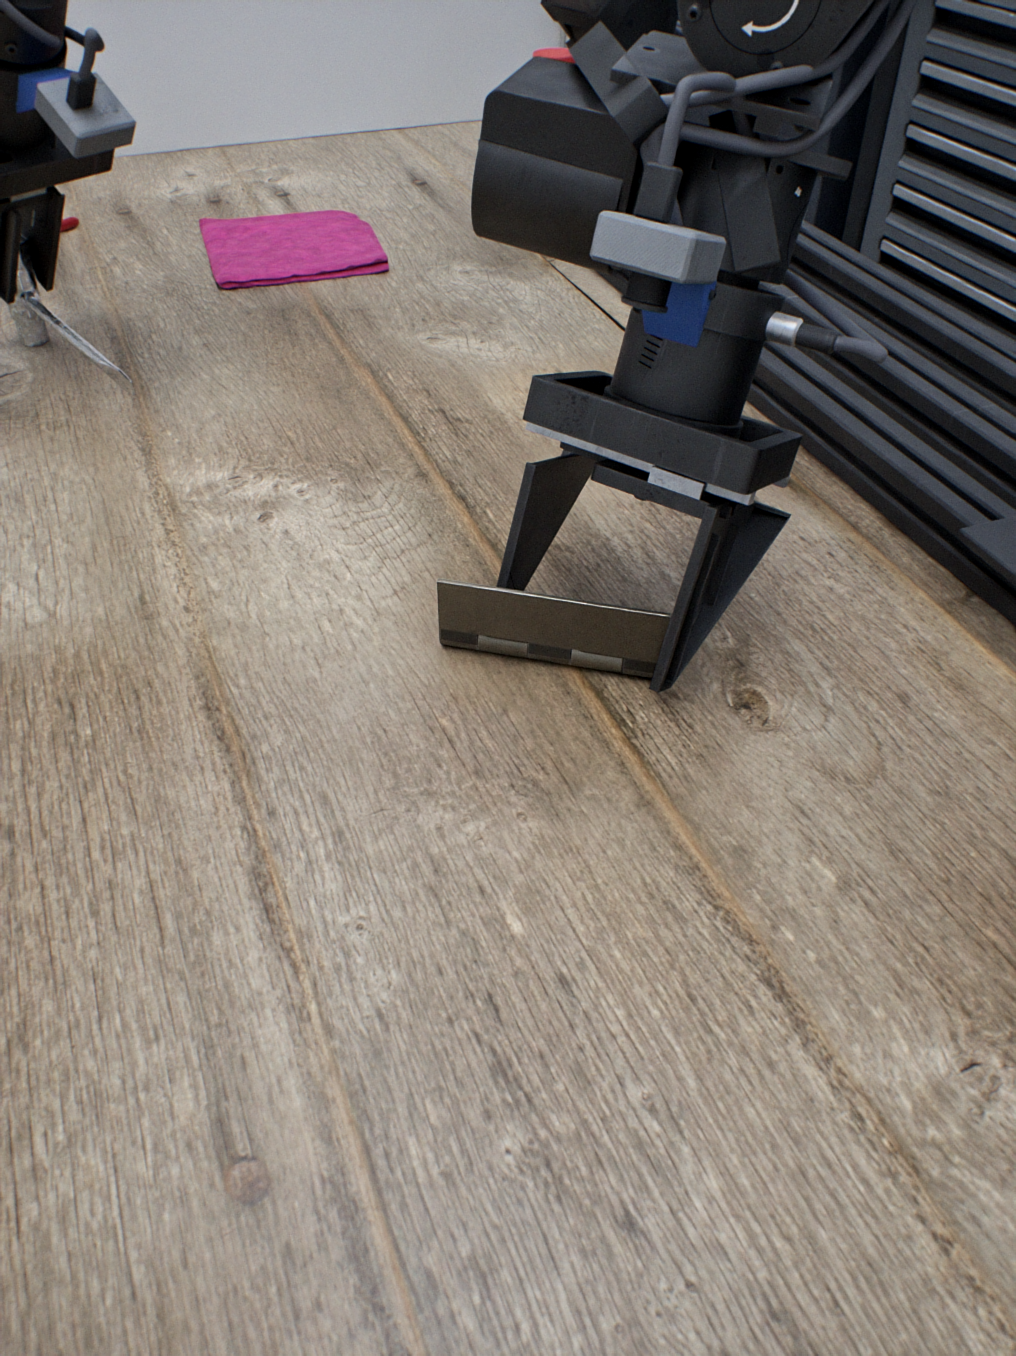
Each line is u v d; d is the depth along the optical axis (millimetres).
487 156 424
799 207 422
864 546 565
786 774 443
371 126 1113
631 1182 320
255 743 455
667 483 443
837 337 431
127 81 1013
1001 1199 317
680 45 429
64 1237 308
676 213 410
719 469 428
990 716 470
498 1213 313
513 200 430
